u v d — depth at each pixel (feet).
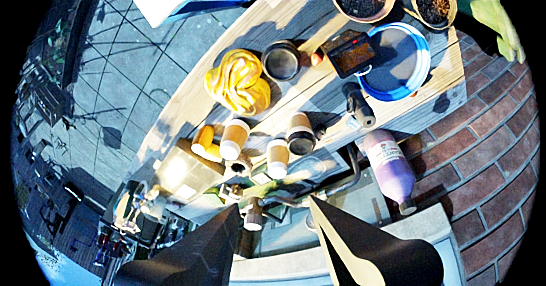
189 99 1.452
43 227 6.816
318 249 1.536
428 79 1.187
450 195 1.081
